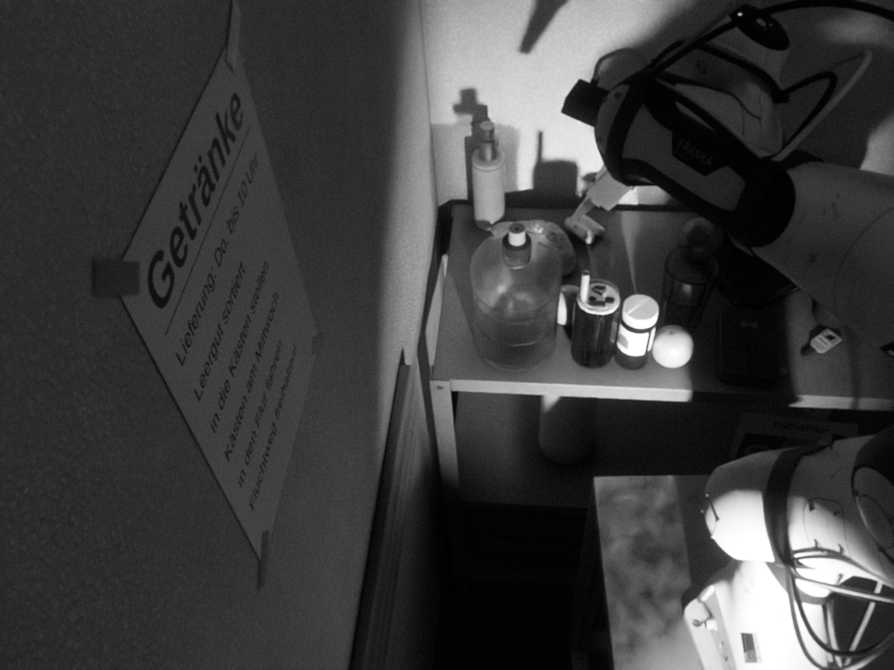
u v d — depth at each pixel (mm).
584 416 1519
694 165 669
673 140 692
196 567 483
